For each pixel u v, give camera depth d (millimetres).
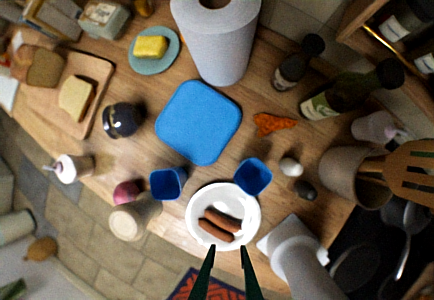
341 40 195
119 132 380
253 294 101
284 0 257
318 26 272
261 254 445
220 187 430
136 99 449
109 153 465
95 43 451
